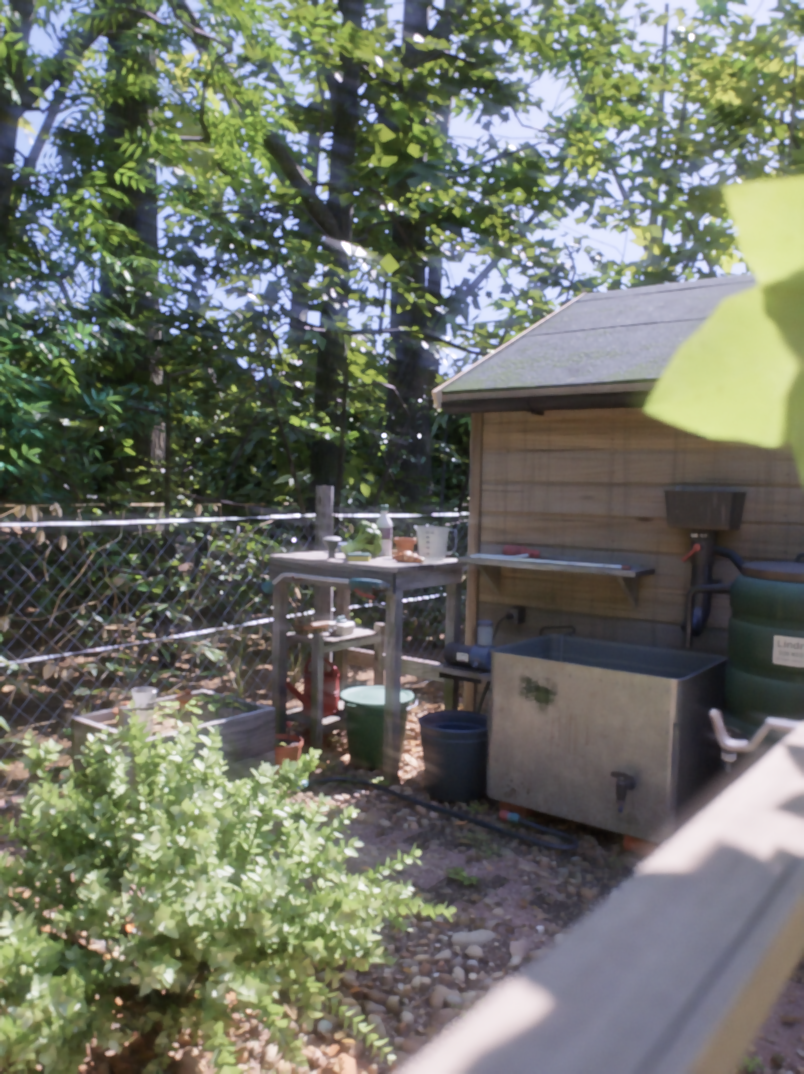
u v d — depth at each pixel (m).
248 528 6.242
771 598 2.258
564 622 3.201
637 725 2.511
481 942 2.044
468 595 3.450
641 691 2.500
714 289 3.787
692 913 0.192
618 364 3.110
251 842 1.651
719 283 3.855
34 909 1.487
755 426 0.317
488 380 3.364
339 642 3.431
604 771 2.580
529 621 3.294
